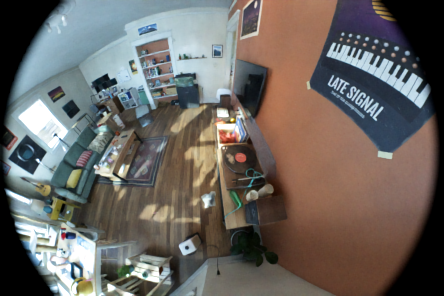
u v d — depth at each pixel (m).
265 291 0.264
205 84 2.680
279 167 0.693
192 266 0.802
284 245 0.523
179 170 1.663
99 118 2.928
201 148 1.978
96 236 0.680
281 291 0.225
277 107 0.647
